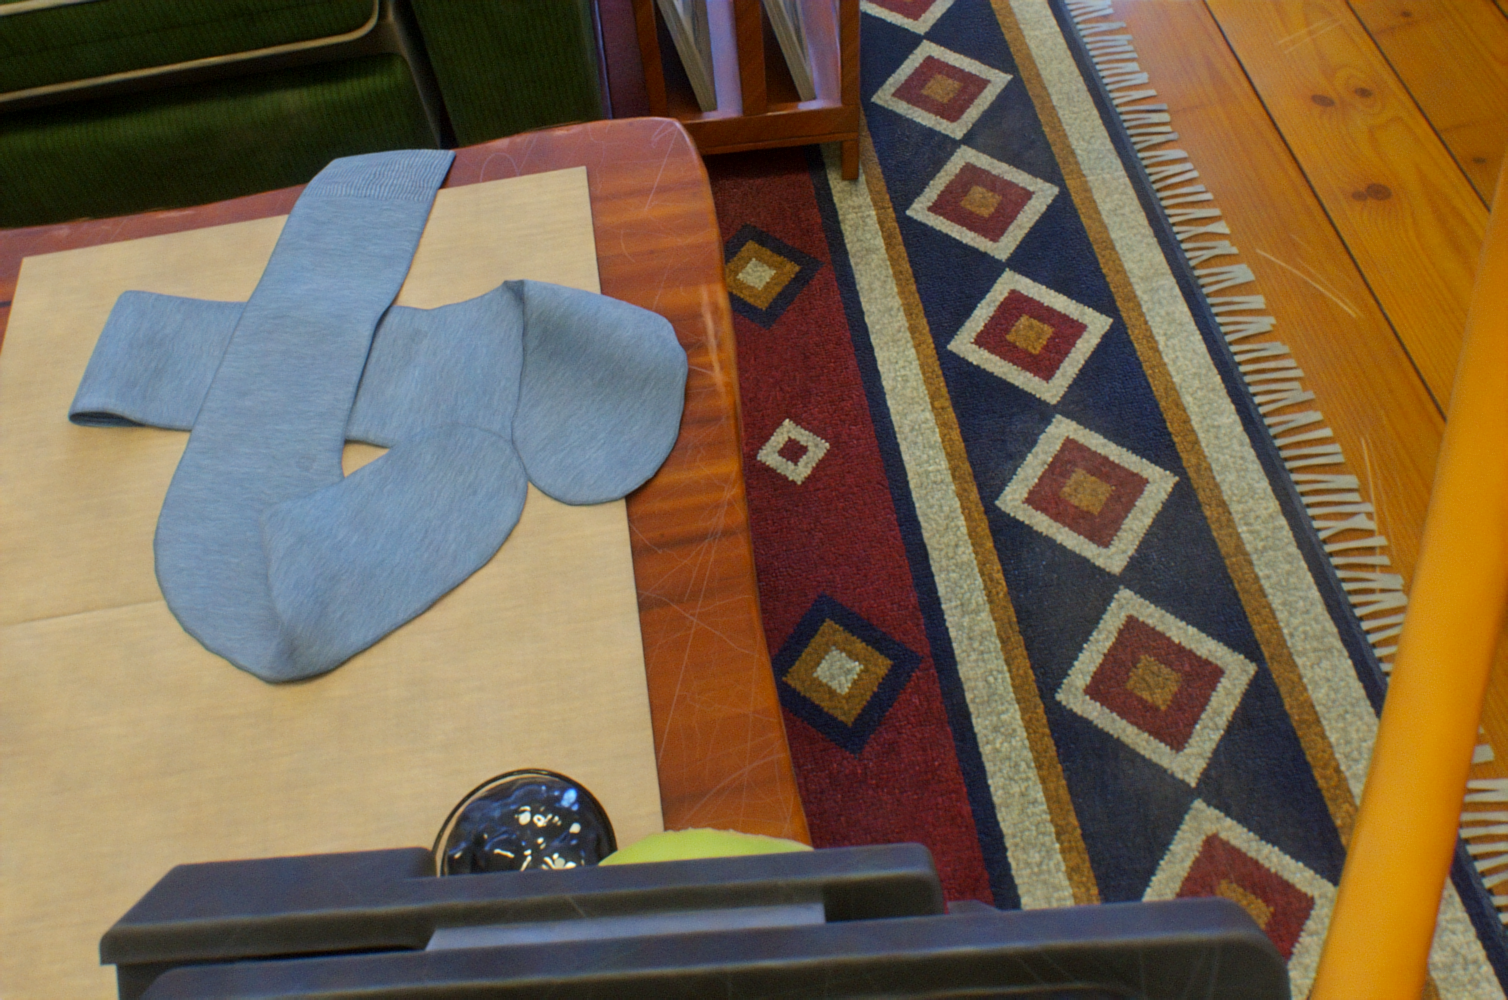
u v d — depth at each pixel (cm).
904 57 148.2
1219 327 122.9
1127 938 11.9
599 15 132.7
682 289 65.4
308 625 54.1
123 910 49.3
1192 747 99.3
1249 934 11.8
